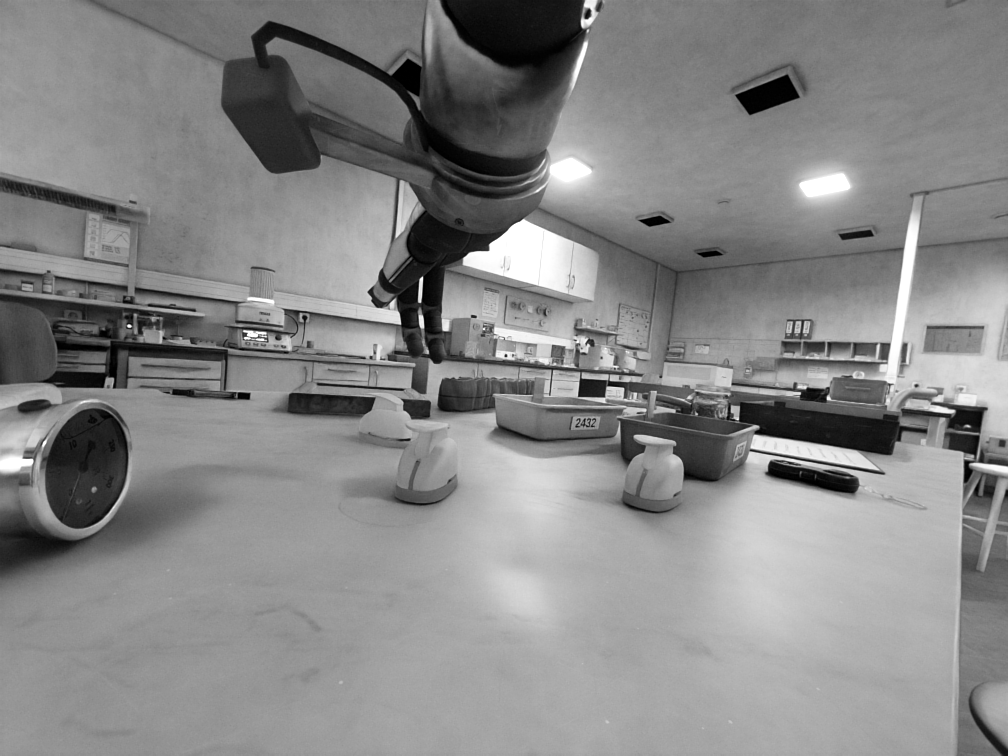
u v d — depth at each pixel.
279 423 0.508
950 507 0.411
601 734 0.118
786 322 5.643
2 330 1.528
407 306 0.285
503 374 3.720
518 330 4.623
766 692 0.140
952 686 0.152
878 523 0.337
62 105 2.227
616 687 0.136
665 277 6.622
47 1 2.154
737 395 1.318
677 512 0.317
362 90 2.811
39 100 2.173
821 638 0.173
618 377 4.947
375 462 0.375
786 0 1.863
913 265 3.478
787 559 0.250
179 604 0.156
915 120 2.581
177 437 0.396
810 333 5.298
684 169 3.461
